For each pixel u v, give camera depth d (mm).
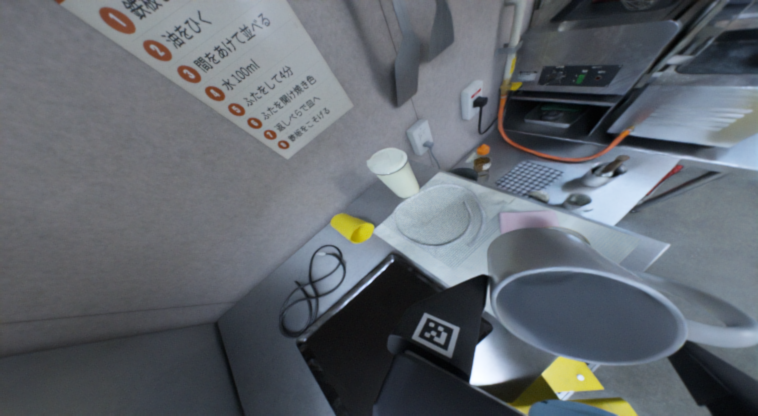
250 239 477
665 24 432
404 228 506
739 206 827
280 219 494
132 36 209
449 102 599
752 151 552
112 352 405
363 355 396
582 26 514
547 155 753
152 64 228
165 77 241
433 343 88
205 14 228
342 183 545
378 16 337
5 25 170
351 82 381
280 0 256
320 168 467
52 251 280
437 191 523
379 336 402
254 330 526
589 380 744
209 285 492
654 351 96
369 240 529
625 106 748
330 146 445
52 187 243
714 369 85
